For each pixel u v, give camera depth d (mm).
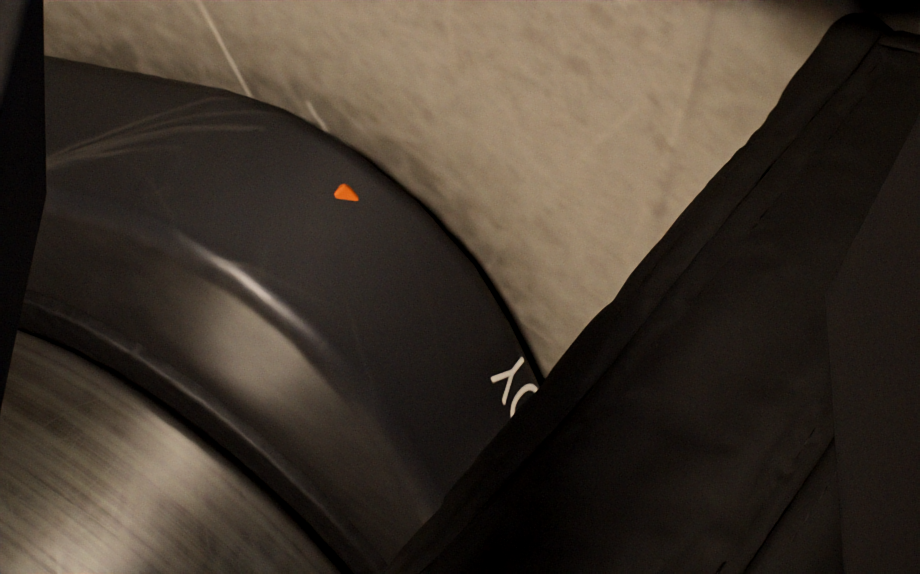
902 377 88
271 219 341
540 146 325
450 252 352
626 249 332
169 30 372
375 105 347
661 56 288
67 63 393
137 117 366
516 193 340
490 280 368
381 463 351
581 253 342
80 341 392
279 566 376
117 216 347
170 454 374
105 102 374
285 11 342
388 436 345
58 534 363
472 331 355
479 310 356
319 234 342
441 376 351
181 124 358
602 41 294
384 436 345
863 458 92
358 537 383
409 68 331
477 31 311
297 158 348
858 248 98
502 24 306
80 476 369
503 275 364
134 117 366
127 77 379
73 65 391
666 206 316
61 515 364
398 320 344
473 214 354
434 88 331
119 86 376
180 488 372
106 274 365
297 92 360
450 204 357
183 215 341
